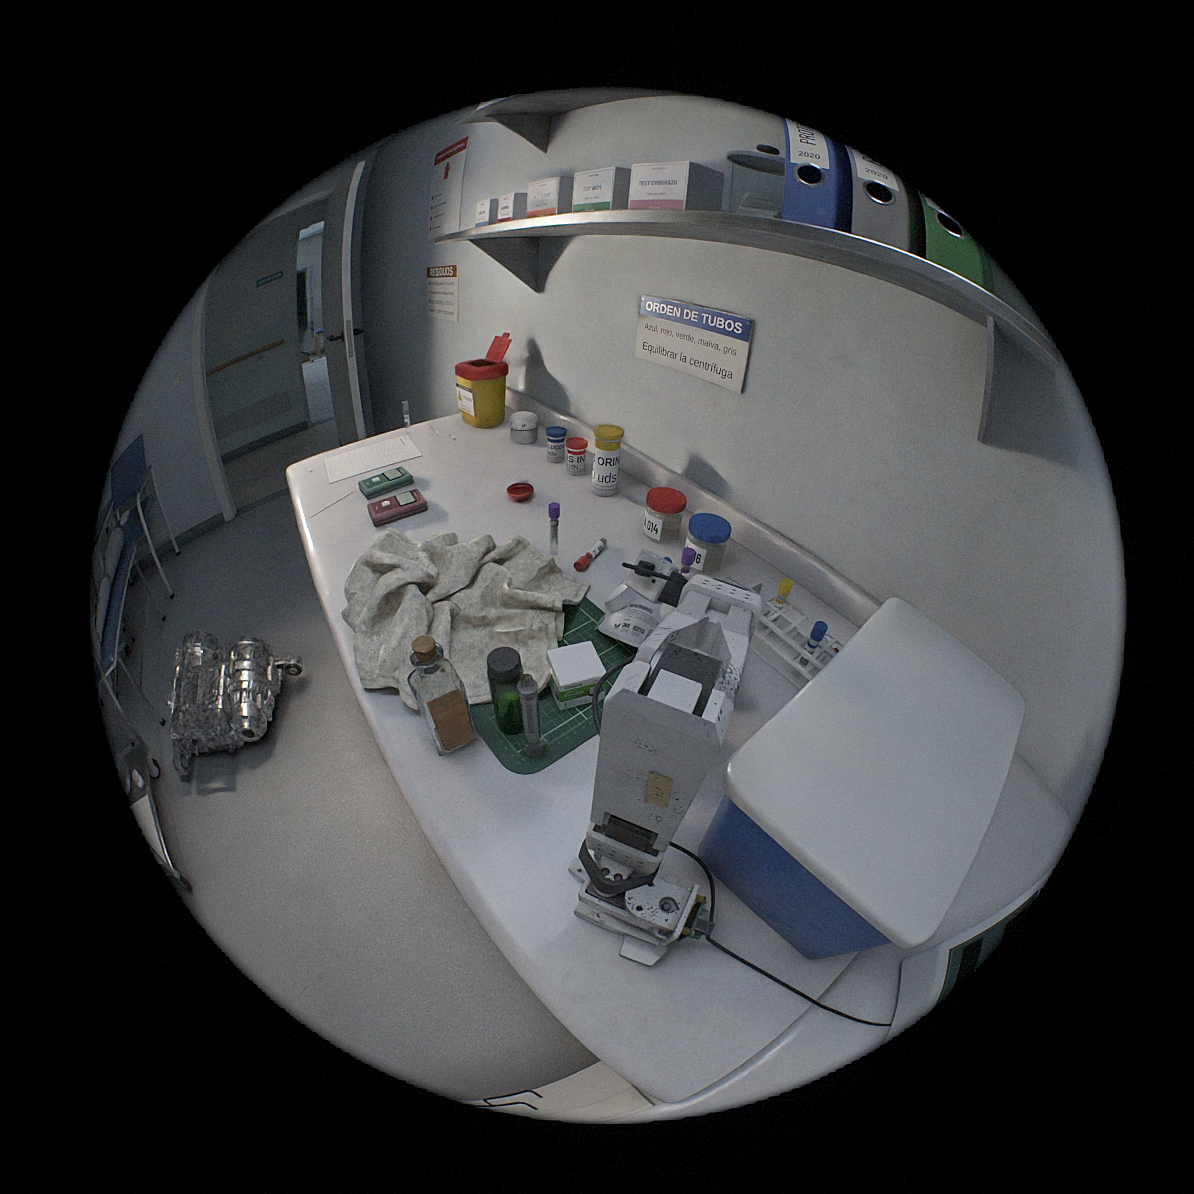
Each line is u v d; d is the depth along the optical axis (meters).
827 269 0.440
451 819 0.387
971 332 0.333
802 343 0.527
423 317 1.459
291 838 1.076
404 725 0.457
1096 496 0.258
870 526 0.565
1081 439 0.251
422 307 1.436
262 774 1.210
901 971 0.259
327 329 1.935
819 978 0.281
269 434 3.176
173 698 1.091
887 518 0.540
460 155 0.845
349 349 1.623
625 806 0.249
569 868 0.351
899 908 0.195
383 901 1.005
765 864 0.283
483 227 0.595
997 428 0.364
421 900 1.030
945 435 0.427
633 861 0.285
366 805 1.216
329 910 0.941
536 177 0.718
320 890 0.979
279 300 2.487
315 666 1.581
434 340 1.450
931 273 0.207
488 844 0.374
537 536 0.724
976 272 0.174
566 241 0.763
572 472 0.877
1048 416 0.292
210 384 2.464
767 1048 0.233
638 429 0.855
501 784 0.421
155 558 1.564
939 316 0.357
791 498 0.654
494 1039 0.751
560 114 0.541
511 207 0.640
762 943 0.314
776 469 0.655
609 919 0.314
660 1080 0.211
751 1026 0.252
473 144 0.785
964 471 0.425
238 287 2.061
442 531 0.720
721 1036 0.246
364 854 1.099
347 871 1.047
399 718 0.462
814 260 0.446
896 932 0.185
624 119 0.472
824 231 0.256
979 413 0.377
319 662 1.598
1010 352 0.299
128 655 1.395
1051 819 0.350
